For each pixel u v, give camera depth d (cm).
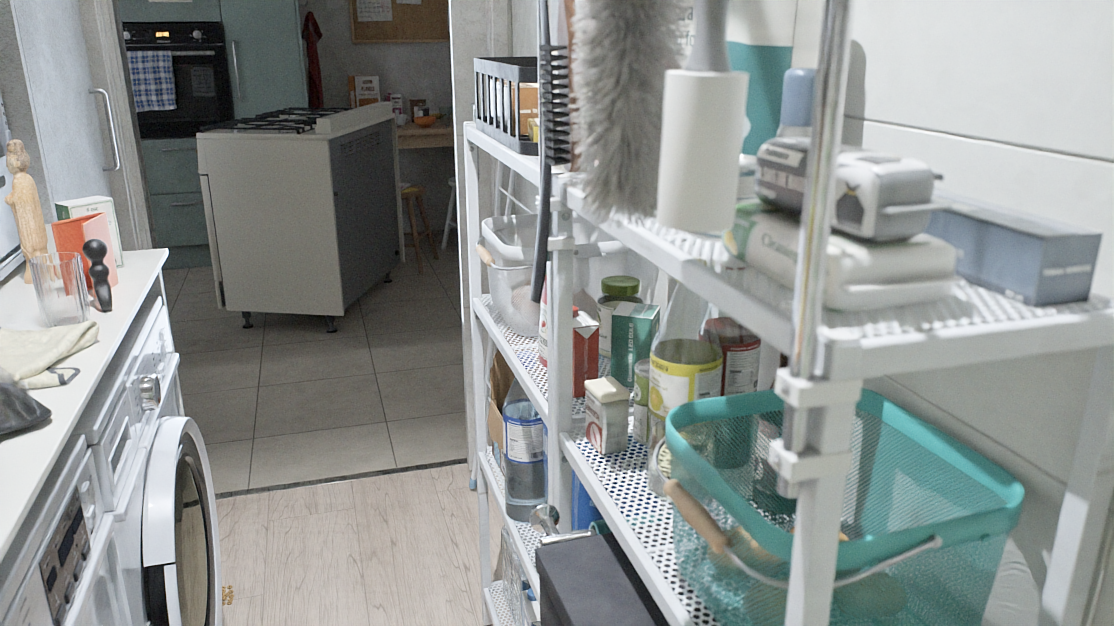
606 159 60.5
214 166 362.6
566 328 109.3
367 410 307.6
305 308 378.1
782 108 75.7
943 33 73.9
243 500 250.2
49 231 156.7
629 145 62.0
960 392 76.1
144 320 149.2
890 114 81.6
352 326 392.4
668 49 58.9
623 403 105.9
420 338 377.0
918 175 54.5
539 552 98.8
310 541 230.3
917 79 77.6
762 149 65.7
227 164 361.3
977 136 71.3
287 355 358.8
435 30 531.4
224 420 300.6
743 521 66.1
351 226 388.4
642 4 58.4
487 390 244.4
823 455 52.3
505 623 180.9
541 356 135.3
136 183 210.8
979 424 74.2
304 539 231.2
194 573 165.1
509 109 127.6
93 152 192.1
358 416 303.0
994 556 71.0
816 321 49.6
